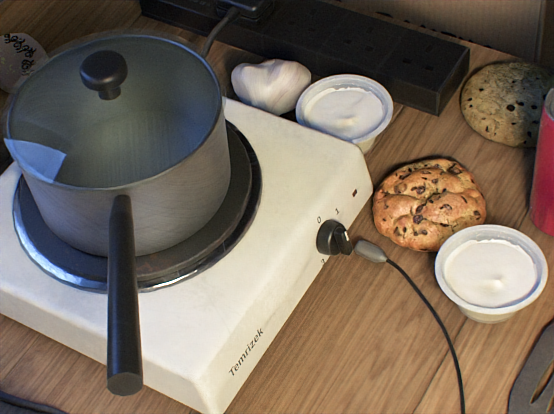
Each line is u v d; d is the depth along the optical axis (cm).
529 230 94.0
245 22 108.5
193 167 82.0
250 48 110.1
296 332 90.0
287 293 88.2
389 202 94.1
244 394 86.9
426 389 85.8
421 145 101.0
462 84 105.2
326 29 107.2
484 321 88.9
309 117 100.5
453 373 86.3
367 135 97.2
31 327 90.5
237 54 110.6
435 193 95.0
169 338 83.1
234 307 84.2
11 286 87.6
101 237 84.4
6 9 118.3
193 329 83.4
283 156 93.1
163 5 112.5
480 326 88.7
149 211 82.4
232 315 83.8
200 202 85.2
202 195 85.0
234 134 93.7
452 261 89.3
